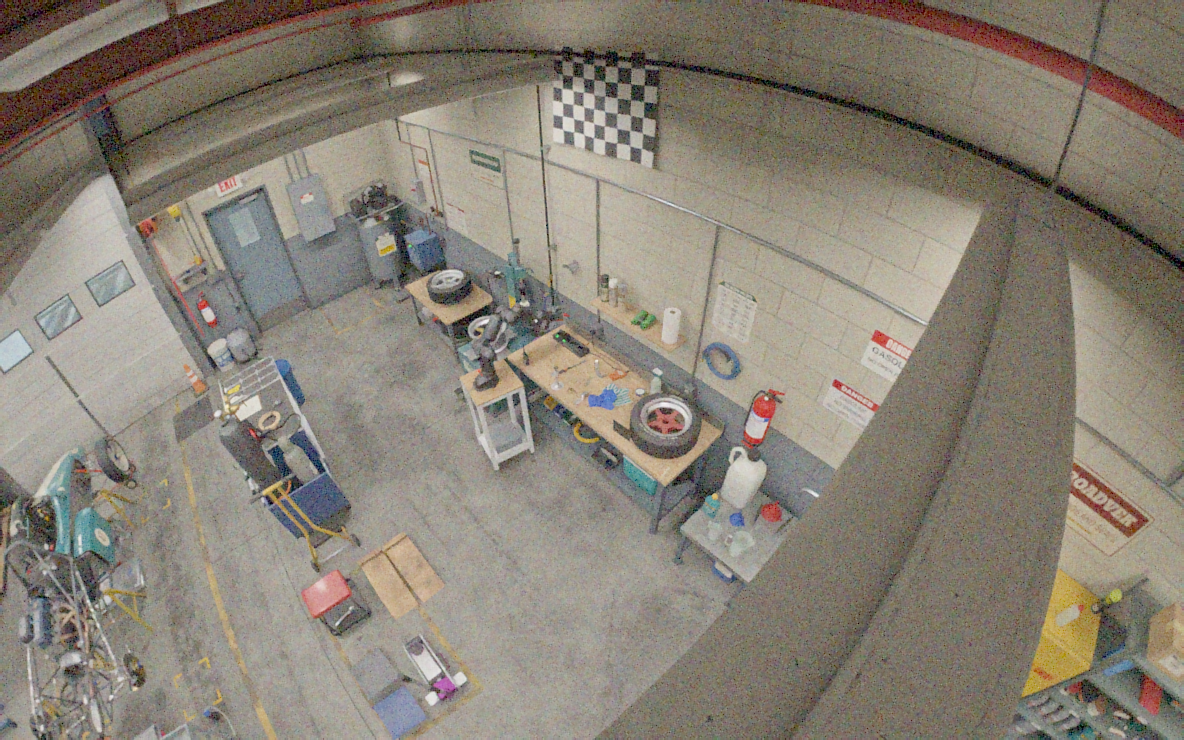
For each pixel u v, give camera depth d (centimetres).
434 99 212.6
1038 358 47.2
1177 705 82.1
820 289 226.8
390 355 552.9
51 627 181.6
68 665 177.6
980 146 131.2
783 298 248.3
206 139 406.6
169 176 148.2
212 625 300.8
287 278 591.0
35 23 29.3
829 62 160.1
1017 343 49.5
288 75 435.1
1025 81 103.6
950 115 134.3
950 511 33.2
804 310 241.2
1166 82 59.3
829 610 34.3
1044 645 142.3
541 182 359.5
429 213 527.6
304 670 286.0
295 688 274.3
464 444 453.0
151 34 170.6
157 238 418.5
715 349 310.5
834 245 208.0
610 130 273.9
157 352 463.6
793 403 279.4
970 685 22.5
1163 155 72.5
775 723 27.7
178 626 293.6
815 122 181.7
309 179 518.3
